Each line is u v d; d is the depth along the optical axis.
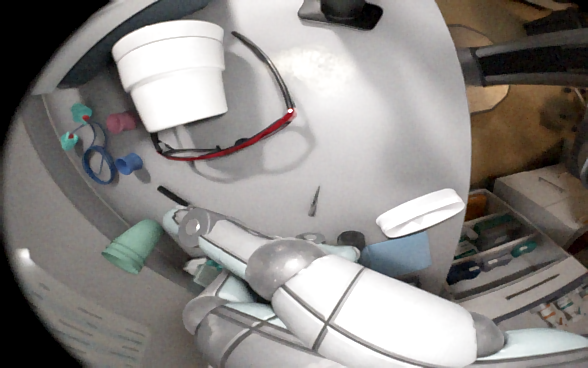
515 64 0.385
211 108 0.108
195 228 0.058
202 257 0.298
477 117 0.965
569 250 0.608
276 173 0.205
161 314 0.224
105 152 0.152
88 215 0.167
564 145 1.058
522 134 1.034
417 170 0.213
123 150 0.158
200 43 0.067
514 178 1.125
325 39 0.116
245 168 0.197
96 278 0.144
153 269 0.268
